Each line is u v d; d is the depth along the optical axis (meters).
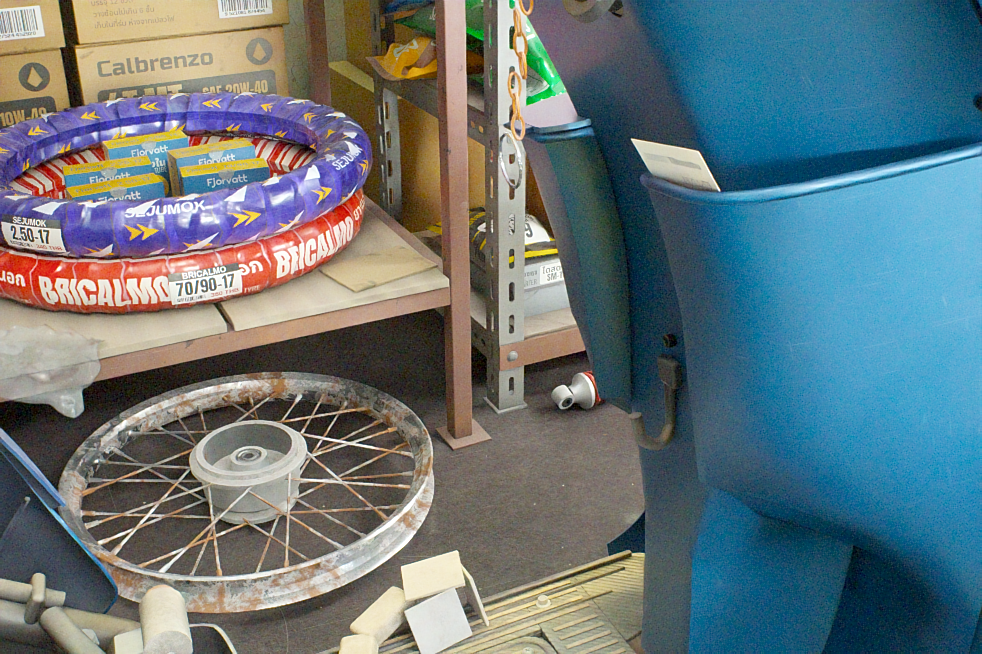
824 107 0.562
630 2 0.559
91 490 1.319
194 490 1.279
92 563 0.820
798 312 0.573
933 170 0.549
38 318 1.298
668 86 0.587
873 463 0.615
